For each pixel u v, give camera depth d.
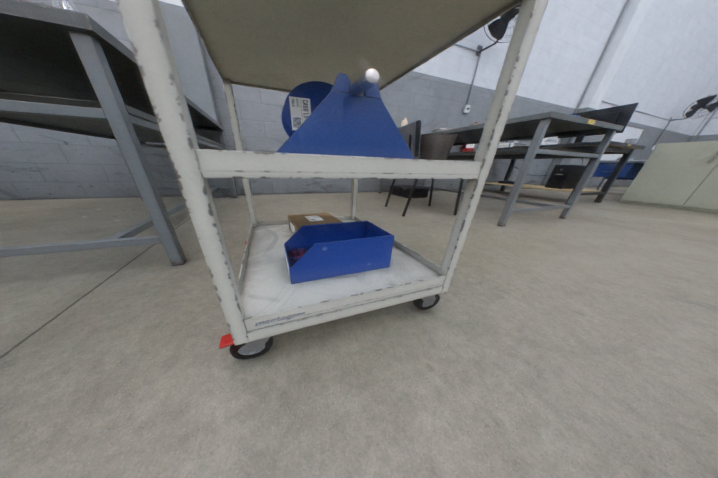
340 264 0.464
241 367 0.378
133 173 0.582
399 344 0.437
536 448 0.280
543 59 2.965
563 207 1.541
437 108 2.717
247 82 0.618
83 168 1.789
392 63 0.478
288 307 0.370
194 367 0.375
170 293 0.581
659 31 3.548
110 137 1.319
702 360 0.420
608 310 0.564
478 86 2.787
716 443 0.290
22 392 0.328
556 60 3.053
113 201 1.788
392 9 0.313
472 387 0.355
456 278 0.704
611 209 2.111
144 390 0.336
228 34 0.387
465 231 0.410
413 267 0.530
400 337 0.454
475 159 0.357
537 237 1.160
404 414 0.314
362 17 0.332
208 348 0.414
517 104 3.158
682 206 2.224
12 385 0.337
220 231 0.254
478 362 0.401
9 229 1.043
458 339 0.454
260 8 0.319
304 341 0.437
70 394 0.327
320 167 0.252
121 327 0.459
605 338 0.468
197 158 0.206
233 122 0.645
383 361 0.398
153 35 0.160
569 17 2.814
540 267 0.802
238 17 0.341
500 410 0.322
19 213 1.335
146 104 1.134
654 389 0.361
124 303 0.535
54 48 0.573
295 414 0.310
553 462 0.267
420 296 0.458
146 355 0.396
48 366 0.369
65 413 0.303
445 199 2.452
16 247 0.575
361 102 0.307
